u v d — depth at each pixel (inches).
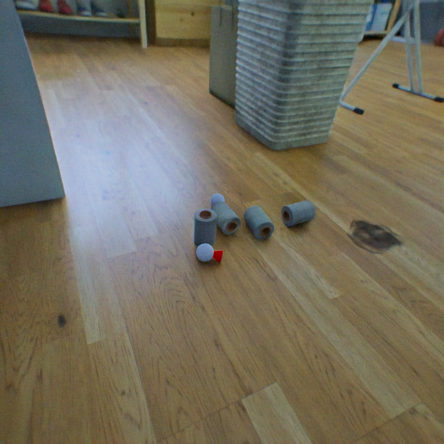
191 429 20.79
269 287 30.28
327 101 53.26
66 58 89.62
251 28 51.77
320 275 32.03
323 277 31.85
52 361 23.65
